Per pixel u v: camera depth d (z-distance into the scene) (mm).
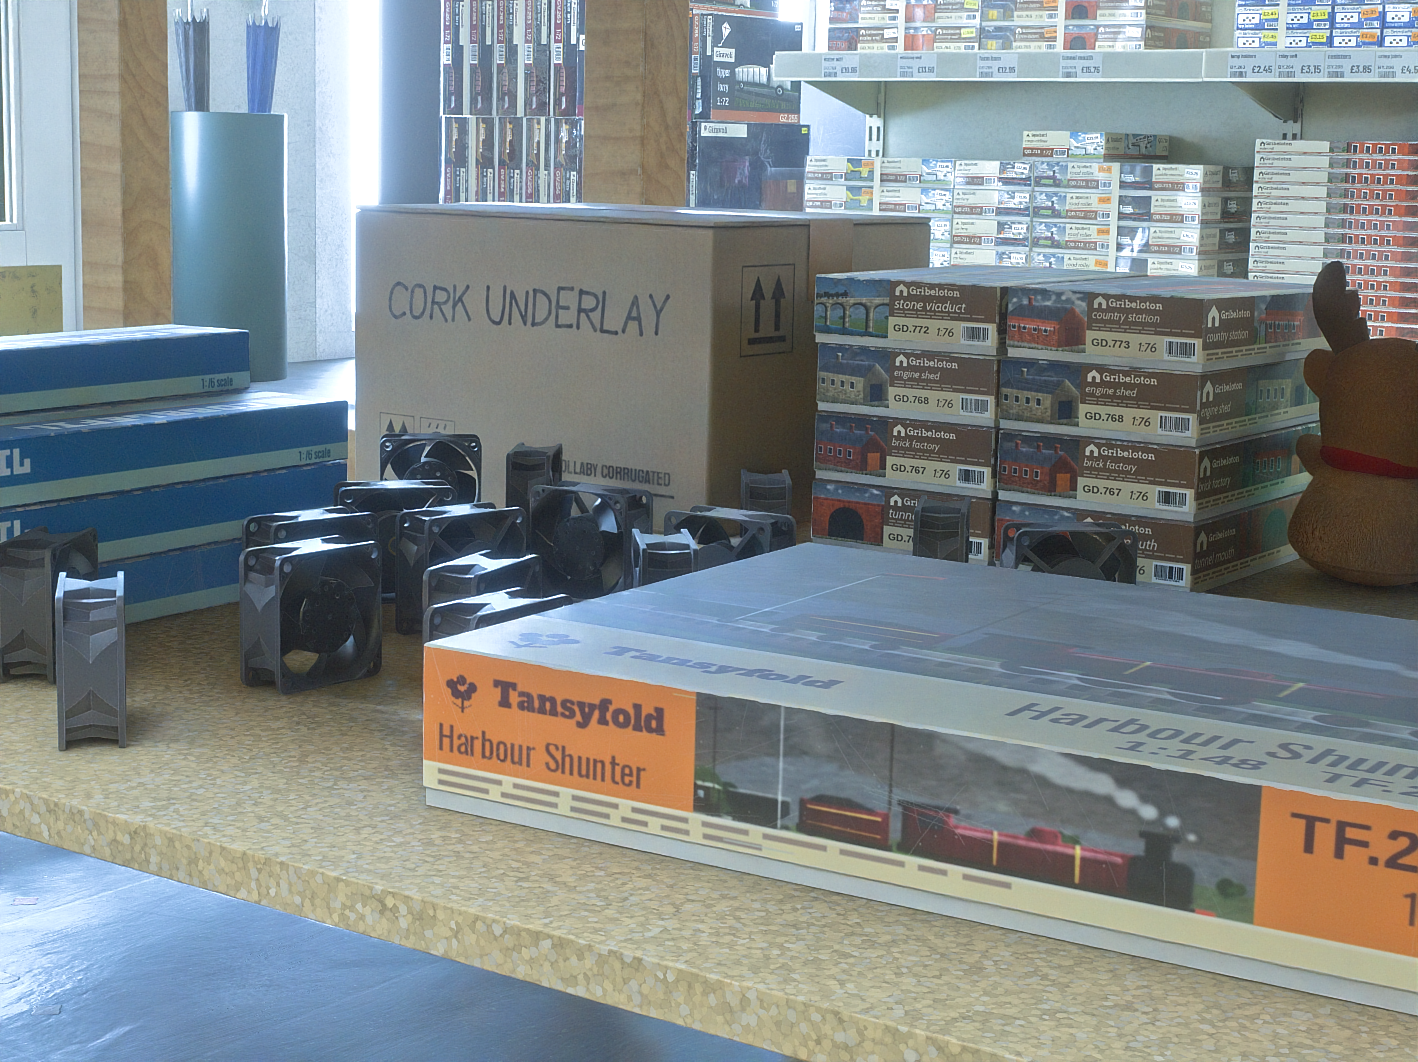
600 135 1833
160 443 1132
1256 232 2961
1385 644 859
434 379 1524
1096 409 1278
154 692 992
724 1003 667
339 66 4576
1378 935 650
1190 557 1257
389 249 1536
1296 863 661
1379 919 650
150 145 2209
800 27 5078
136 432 1118
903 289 1340
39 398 1154
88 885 1362
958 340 1324
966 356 1322
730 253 1388
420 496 1206
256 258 4135
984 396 1318
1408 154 2839
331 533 1098
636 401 1424
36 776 859
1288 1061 615
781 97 5050
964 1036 627
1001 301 1310
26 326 4096
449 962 1248
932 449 1341
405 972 1232
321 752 901
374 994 1199
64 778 857
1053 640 852
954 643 843
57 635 884
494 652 810
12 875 1377
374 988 1207
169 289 2248
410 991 1204
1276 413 1332
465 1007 1184
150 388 1217
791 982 665
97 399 1186
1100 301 1270
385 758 895
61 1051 1115
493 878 752
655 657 808
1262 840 665
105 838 817
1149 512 1269
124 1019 1157
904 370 1346
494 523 1131
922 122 3502
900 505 1357
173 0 4222
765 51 4982
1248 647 848
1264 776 668
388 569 1190
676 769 771
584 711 788
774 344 1434
